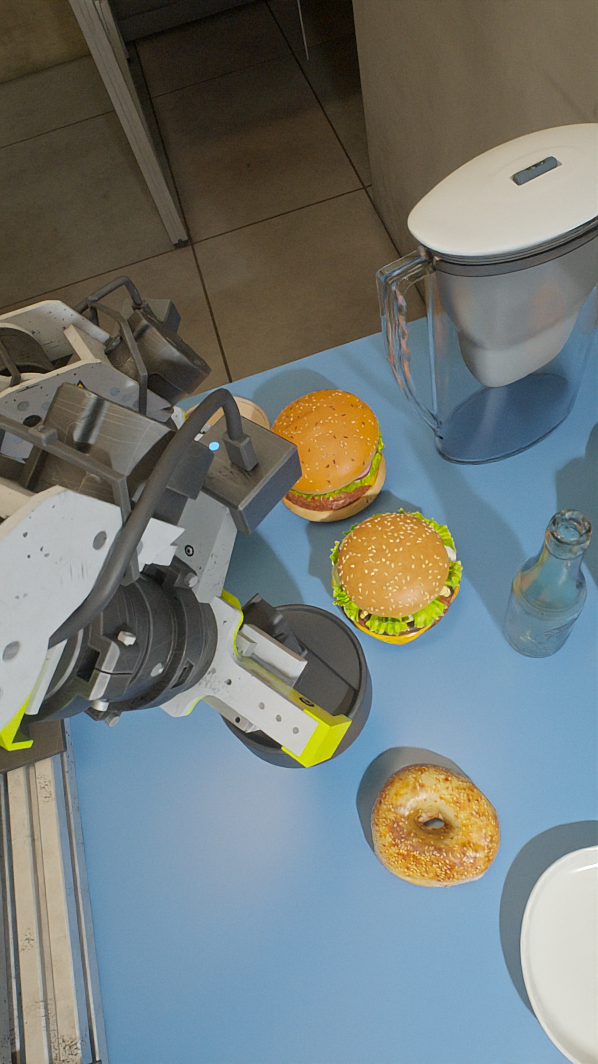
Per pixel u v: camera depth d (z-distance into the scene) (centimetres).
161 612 27.3
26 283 207.4
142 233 210.5
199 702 58.9
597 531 61.0
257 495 28.7
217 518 28.9
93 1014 47.7
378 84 154.8
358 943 48.8
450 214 43.9
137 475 22.6
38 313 41.8
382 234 194.5
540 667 56.1
